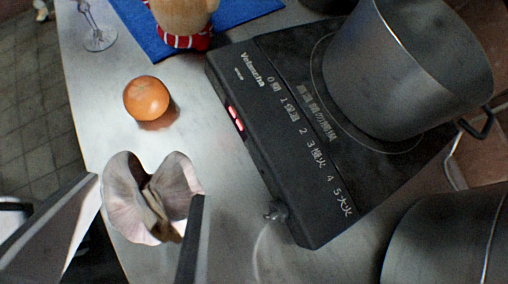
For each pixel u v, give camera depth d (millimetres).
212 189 280
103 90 308
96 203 97
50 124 1138
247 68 270
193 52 340
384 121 216
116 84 313
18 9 1398
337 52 232
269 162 238
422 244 207
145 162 283
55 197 72
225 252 259
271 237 269
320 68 276
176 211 102
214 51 274
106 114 298
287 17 384
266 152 240
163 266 249
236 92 259
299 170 237
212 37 326
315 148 246
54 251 66
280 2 391
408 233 238
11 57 1254
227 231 267
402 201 297
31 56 1265
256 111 253
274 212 231
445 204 219
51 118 1149
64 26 341
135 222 97
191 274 58
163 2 238
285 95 263
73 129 1142
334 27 305
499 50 203
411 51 268
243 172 290
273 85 266
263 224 273
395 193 300
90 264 810
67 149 1107
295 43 285
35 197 1015
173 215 101
